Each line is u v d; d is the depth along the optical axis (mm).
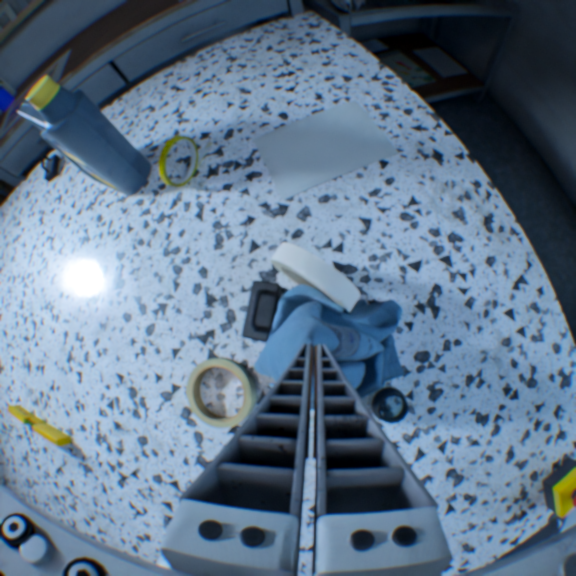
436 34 1266
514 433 304
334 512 55
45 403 433
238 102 503
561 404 295
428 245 385
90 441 400
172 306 427
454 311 360
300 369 108
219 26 583
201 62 567
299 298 364
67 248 500
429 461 321
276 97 491
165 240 455
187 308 422
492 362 335
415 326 365
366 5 615
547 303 334
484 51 1027
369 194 416
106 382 419
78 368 434
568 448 272
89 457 394
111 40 500
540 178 1073
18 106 557
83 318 454
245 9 581
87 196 522
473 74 1089
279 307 372
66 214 525
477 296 358
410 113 439
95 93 622
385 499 53
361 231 405
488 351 339
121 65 587
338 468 65
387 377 353
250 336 372
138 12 531
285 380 99
